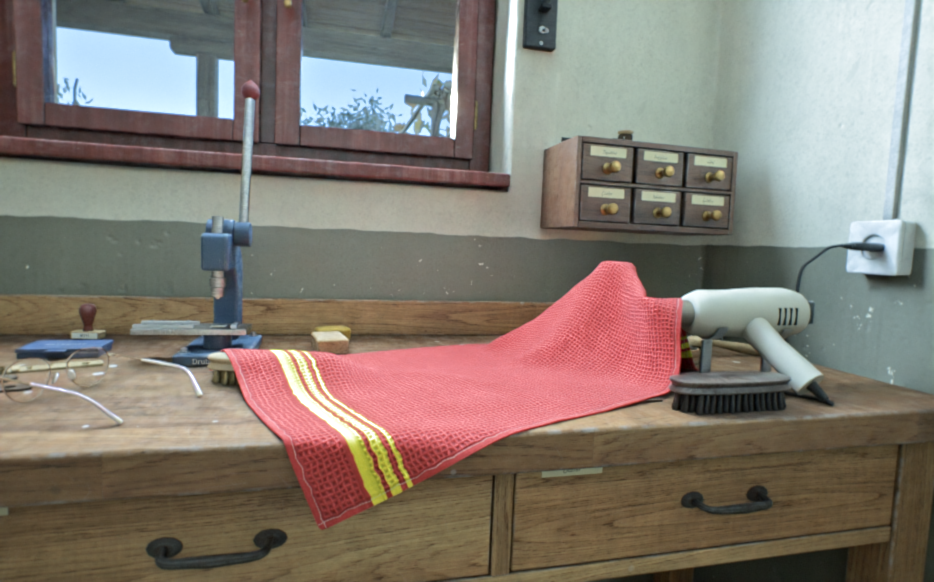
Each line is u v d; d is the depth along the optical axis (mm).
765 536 688
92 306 897
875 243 827
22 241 942
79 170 954
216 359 670
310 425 529
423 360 855
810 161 995
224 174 1017
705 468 655
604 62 1184
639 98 1212
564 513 612
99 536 494
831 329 946
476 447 521
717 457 611
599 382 745
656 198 1052
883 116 863
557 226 1085
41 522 481
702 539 664
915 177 813
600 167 1018
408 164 1234
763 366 819
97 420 527
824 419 644
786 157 1050
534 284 1190
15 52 1011
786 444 633
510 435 545
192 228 1008
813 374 693
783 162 1057
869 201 882
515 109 1143
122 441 477
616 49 1188
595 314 867
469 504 582
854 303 905
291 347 924
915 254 811
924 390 795
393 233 1104
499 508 592
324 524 483
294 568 541
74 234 961
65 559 489
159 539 506
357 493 492
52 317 938
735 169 1092
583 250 1211
